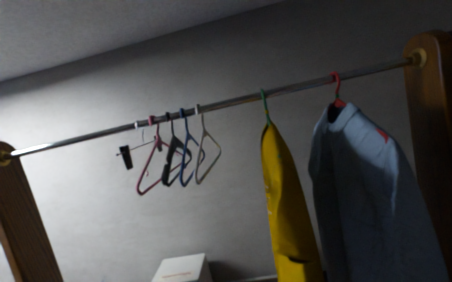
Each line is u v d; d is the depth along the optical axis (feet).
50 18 2.690
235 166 4.162
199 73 3.972
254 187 4.188
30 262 2.728
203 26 3.848
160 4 2.938
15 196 2.718
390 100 3.752
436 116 2.042
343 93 3.804
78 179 4.496
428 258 1.536
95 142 4.344
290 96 3.890
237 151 4.117
